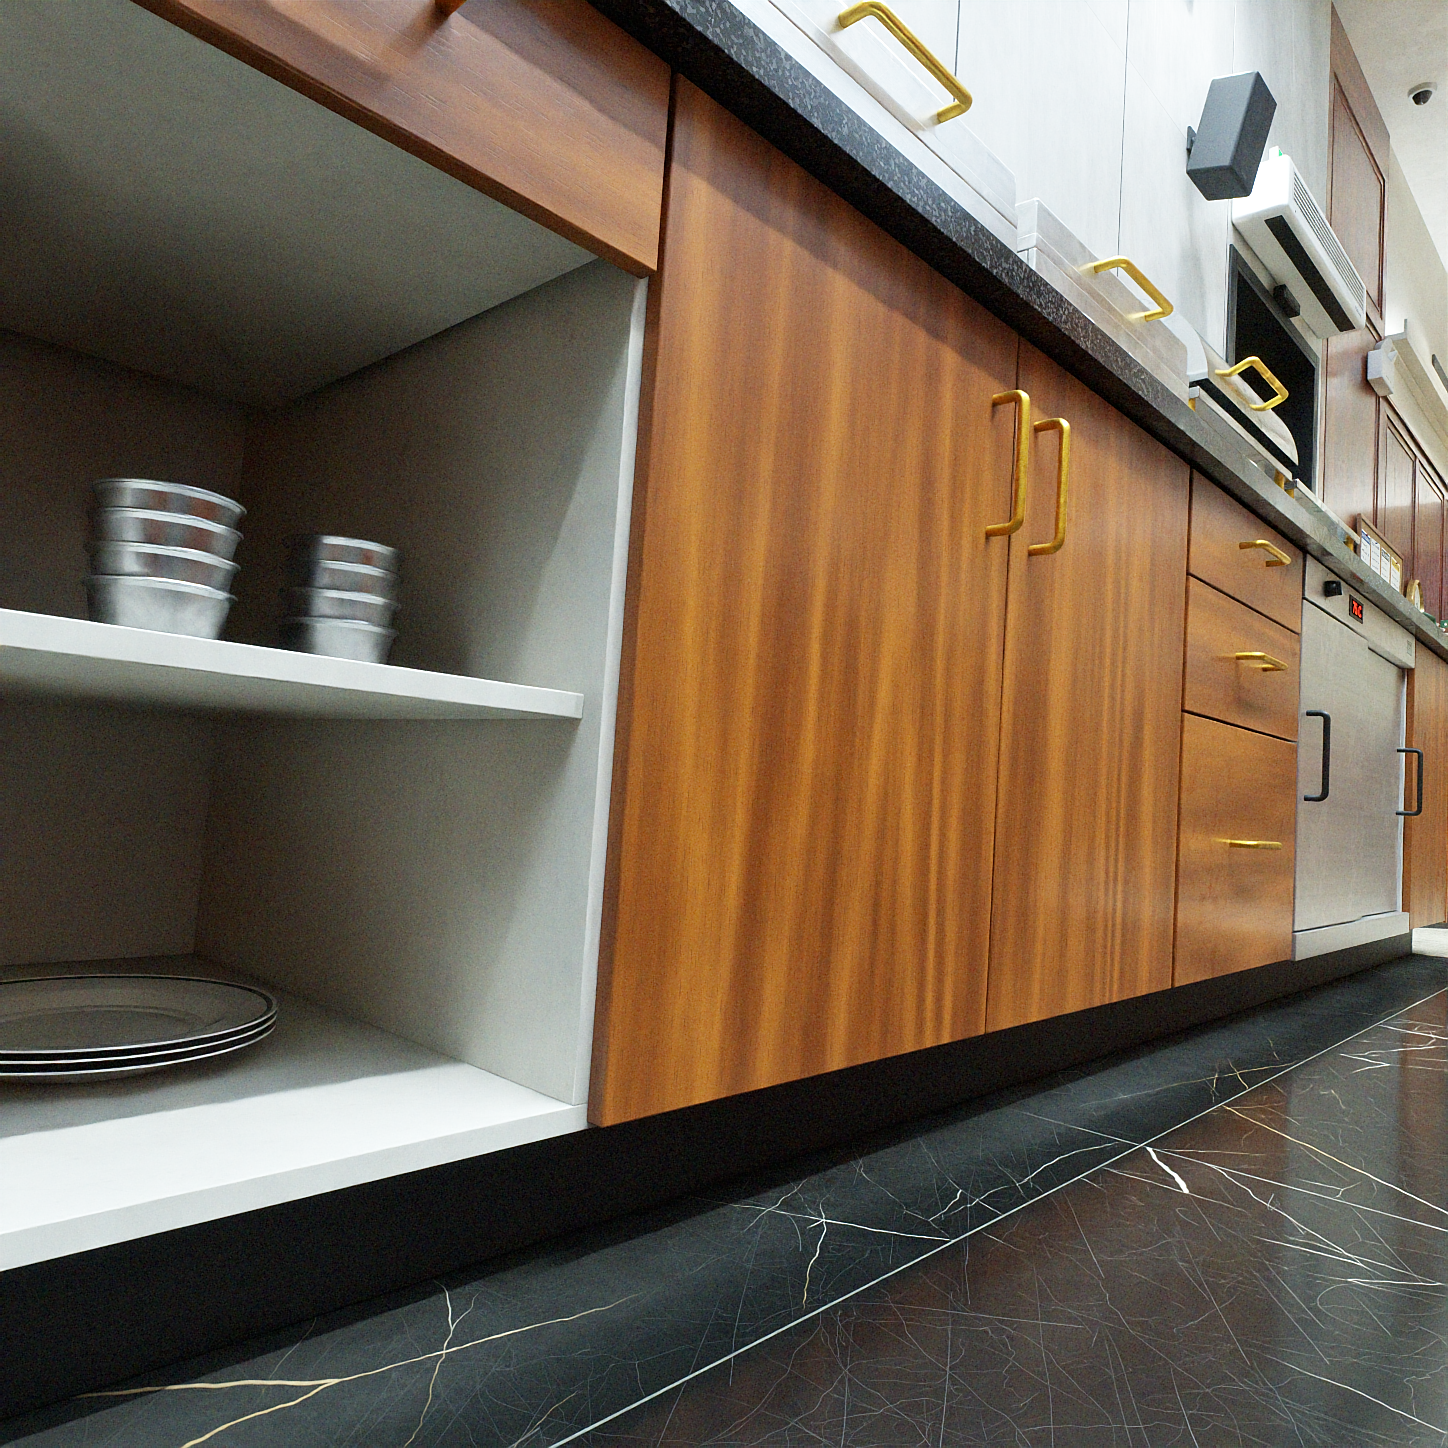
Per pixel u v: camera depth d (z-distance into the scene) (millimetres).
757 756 818
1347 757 2195
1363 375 5358
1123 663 1337
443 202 687
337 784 977
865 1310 694
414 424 943
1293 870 1898
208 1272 592
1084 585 1252
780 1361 624
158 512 606
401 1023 863
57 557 1071
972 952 1061
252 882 1082
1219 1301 741
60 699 962
